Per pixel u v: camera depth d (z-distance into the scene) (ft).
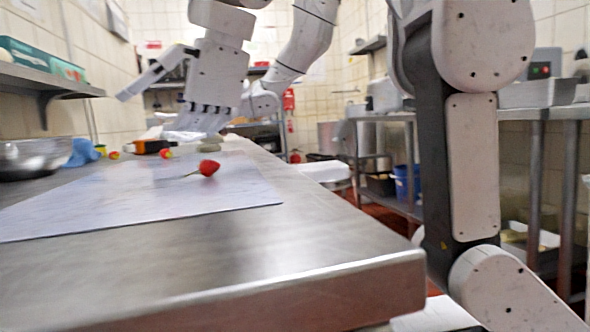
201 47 1.287
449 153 1.776
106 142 5.379
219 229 0.790
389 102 7.736
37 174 2.144
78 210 1.092
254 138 12.813
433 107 1.832
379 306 0.569
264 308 0.517
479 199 1.829
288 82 2.947
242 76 1.483
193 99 1.352
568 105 3.593
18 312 0.478
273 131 14.243
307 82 14.311
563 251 3.502
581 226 4.458
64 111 4.057
